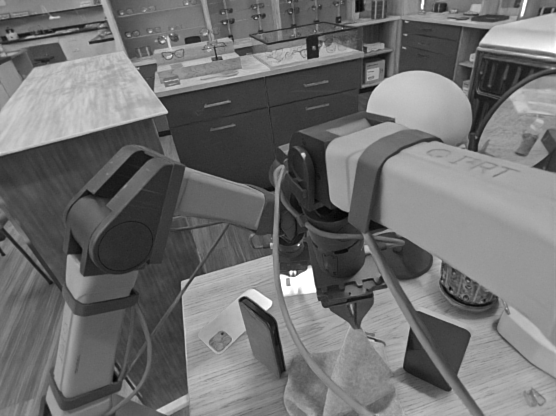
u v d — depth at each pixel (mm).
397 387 551
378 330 640
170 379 1239
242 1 3582
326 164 251
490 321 628
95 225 317
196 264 1038
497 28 1787
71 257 353
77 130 712
